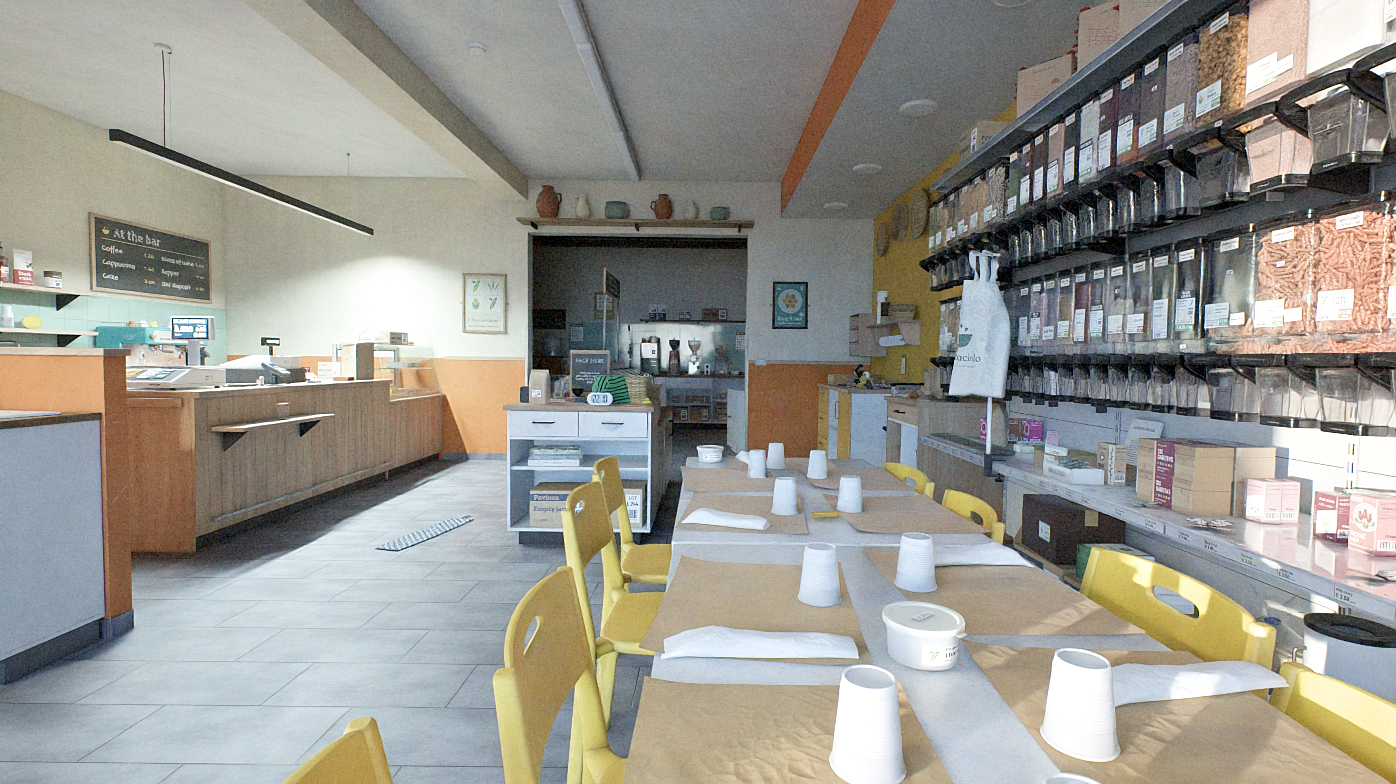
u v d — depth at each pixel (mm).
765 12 3620
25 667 2274
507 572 3431
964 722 696
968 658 847
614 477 2371
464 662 2415
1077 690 638
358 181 7045
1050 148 2408
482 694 2187
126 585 2652
